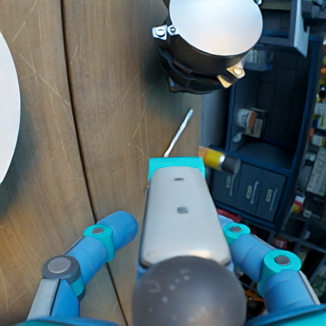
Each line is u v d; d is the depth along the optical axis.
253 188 2.132
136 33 0.205
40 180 0.174
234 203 2.344
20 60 0.134
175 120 0.297
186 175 0.055
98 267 0.091
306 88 2.012
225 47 0.144
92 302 0.270
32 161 0.164
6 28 0.117
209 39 0.143
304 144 1.637
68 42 0.158
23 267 0.178
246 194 2.208
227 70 0.174
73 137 0.189
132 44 0.206
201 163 0.064
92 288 0.262
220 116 2.291
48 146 0.172
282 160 2.120
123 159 0.244
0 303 0.162
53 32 0.145
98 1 0.162
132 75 0.219
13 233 0.164
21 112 0.147
